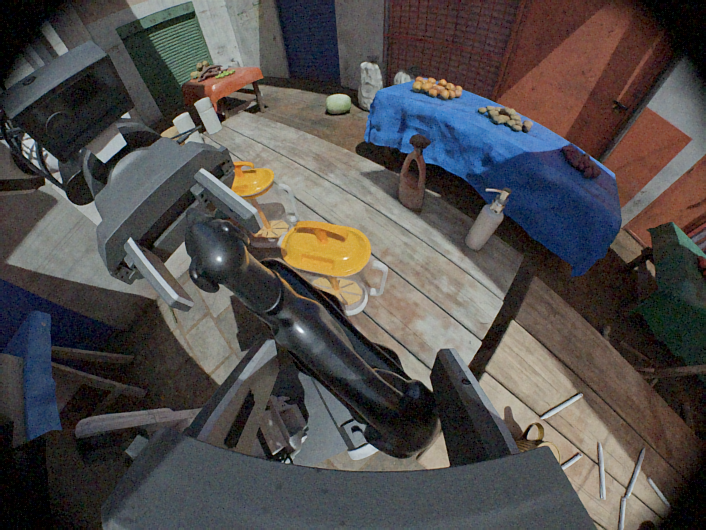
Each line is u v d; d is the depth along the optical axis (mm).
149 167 112
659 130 732
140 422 173
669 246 705
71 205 575
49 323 522
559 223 1000
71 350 613
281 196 600
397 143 1526
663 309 673
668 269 662
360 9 1813
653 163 906
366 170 641
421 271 468
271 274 84
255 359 80
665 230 772
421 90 1333
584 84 1044
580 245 947
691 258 576
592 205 785
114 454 114
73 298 748
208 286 59
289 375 924
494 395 360
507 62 1417
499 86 1666
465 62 1778
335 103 2275
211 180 123
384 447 80
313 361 85
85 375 618
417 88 1257
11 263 394
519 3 902
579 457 252
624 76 740
